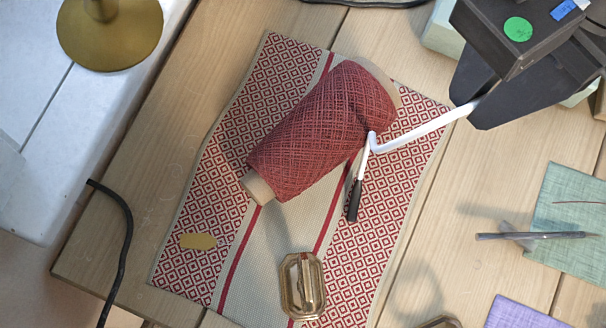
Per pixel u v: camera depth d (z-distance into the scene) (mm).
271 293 612
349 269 624
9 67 491
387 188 649
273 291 613
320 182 647
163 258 615
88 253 613
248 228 629
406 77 687
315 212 638
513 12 281
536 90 363
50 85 489
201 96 665
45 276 635
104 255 613
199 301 606
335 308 612
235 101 664
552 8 283
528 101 369
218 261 618
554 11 281
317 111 590
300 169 586
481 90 396
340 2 700
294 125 592
